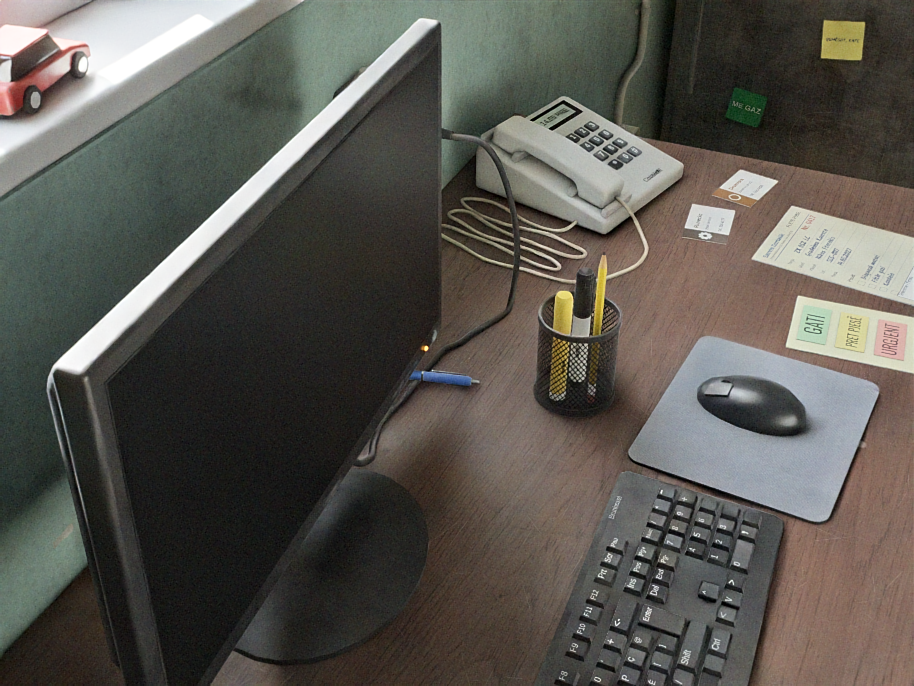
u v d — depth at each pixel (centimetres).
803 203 155.1
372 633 97.0
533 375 125.4
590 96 212.9
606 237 148.0
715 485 111.4
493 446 116.2
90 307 95.6
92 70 94.1
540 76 184.7
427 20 100.4
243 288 75.6
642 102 250.0
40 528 96.6
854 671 94.8
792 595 101.1
